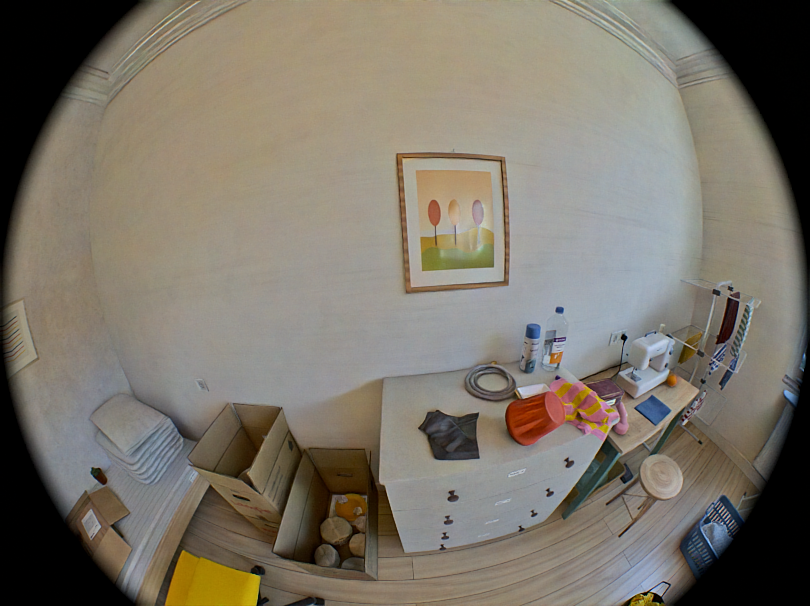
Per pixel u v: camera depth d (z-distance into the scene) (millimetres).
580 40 461
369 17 474
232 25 362
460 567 654
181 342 849
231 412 909
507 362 960
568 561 496
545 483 570
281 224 742
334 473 1086
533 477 541
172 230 691
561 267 846
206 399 955
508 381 793
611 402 755
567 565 476
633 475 805
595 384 852
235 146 628
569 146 691
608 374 982
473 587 524
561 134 675
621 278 880
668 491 355
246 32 411
